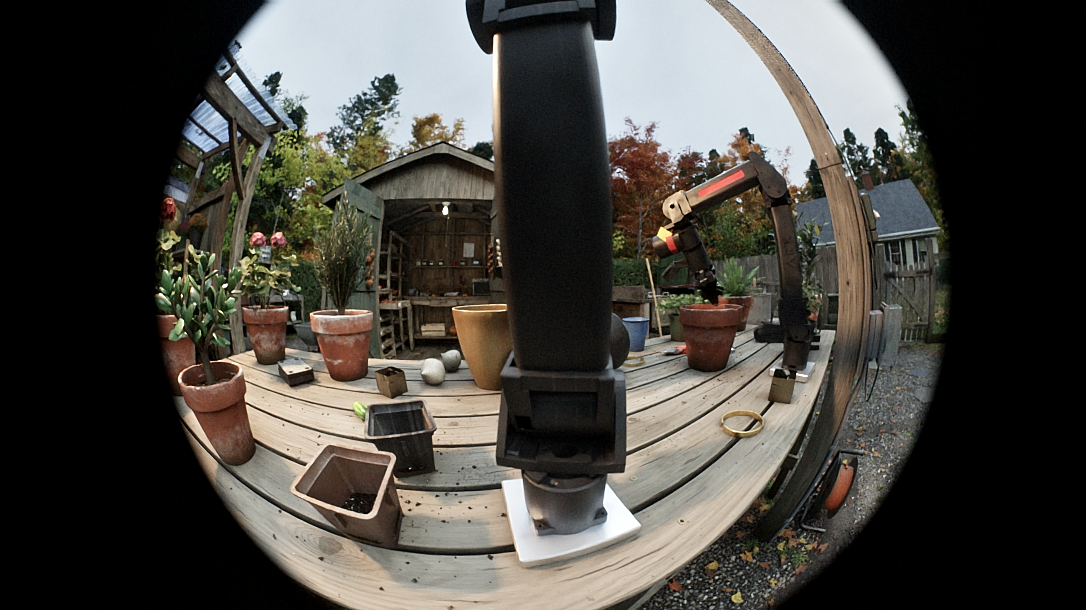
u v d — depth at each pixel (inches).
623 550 3.05
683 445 7.71
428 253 150.23
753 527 10.24
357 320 13.30
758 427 6.60
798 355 9.89
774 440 5.41
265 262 73.41
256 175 20.49
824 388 34.13
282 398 6.28
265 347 8.77
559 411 4.63
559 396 4.74
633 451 8.34
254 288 7.86
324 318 11.11
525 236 3.78
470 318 14.28
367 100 425.17
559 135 3.26
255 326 7.98
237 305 18.10
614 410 4.94
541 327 4.21
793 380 7.56
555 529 3.66
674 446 7.82
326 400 8.74
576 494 3.73
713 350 15.35
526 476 4.26
